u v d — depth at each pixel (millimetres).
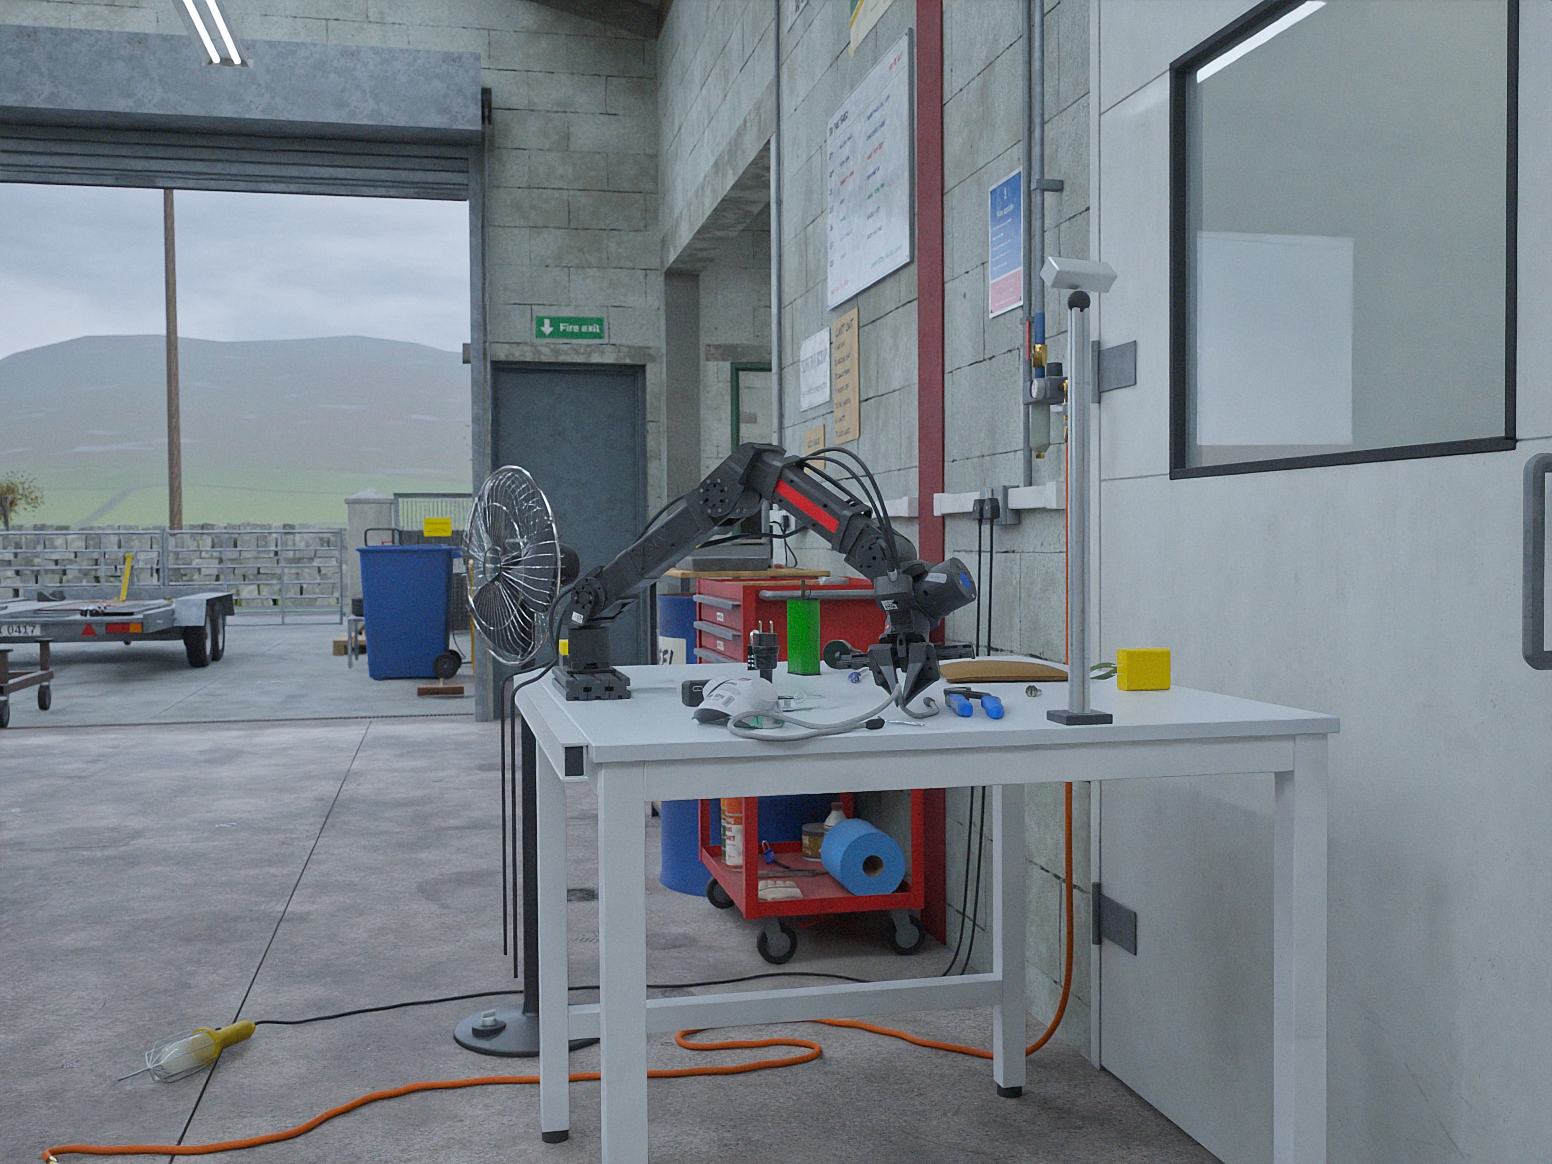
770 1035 3168
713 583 4036
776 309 5658
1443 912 1914
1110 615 2871
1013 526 3366
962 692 2012
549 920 2595
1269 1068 2329
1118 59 2806
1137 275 2740
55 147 8190
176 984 3566
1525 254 1753
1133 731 1780
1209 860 2506
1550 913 1726
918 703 2024
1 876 4744
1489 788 1825
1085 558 1793
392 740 7951
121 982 3585
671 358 8792
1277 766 1837
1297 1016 1852
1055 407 3109
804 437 5317
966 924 3710
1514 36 1762
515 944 2129
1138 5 2722
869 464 4518
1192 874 2565
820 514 1986
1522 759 1768
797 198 5401
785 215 5598
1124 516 2806
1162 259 2643
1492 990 1825
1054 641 3146
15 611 12441
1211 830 2498
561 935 2600
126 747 7749
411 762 7148
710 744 1663
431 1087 2866
